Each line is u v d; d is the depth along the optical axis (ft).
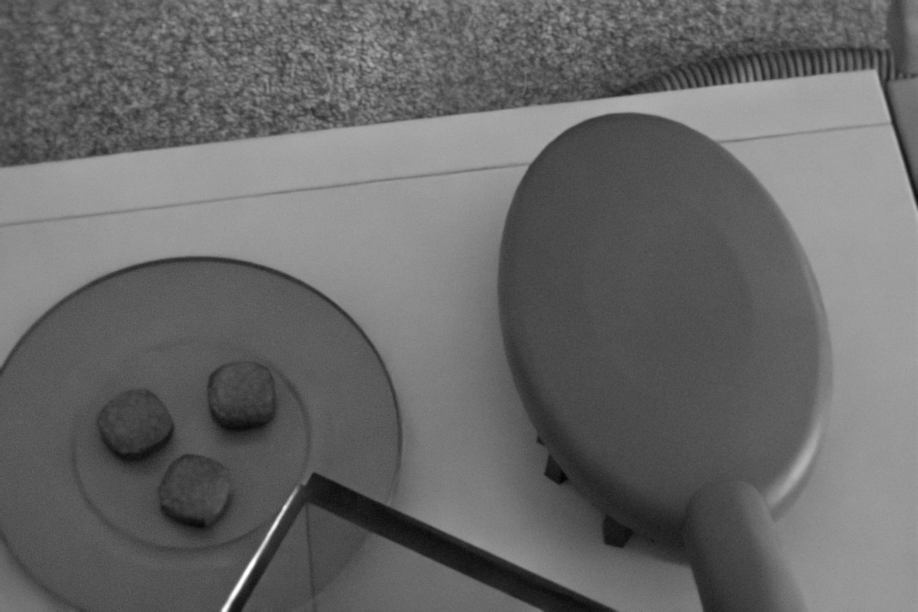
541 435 1.662
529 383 1.658
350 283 1.807
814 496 1.726
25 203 1.837
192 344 1.760
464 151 1.869
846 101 1.901
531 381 1.657
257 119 5.153
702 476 1.614
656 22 5.305
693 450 1.621
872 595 1.688
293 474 1.709
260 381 1.716
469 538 1.704
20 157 5.094
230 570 1.662
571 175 1.732
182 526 1.686
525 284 1.687
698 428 1.628
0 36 5.252
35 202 1.838
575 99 5.196
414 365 1.773
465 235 1.831
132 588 1.654
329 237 1.827
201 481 1.675
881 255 1.829
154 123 5.143
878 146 1.880
